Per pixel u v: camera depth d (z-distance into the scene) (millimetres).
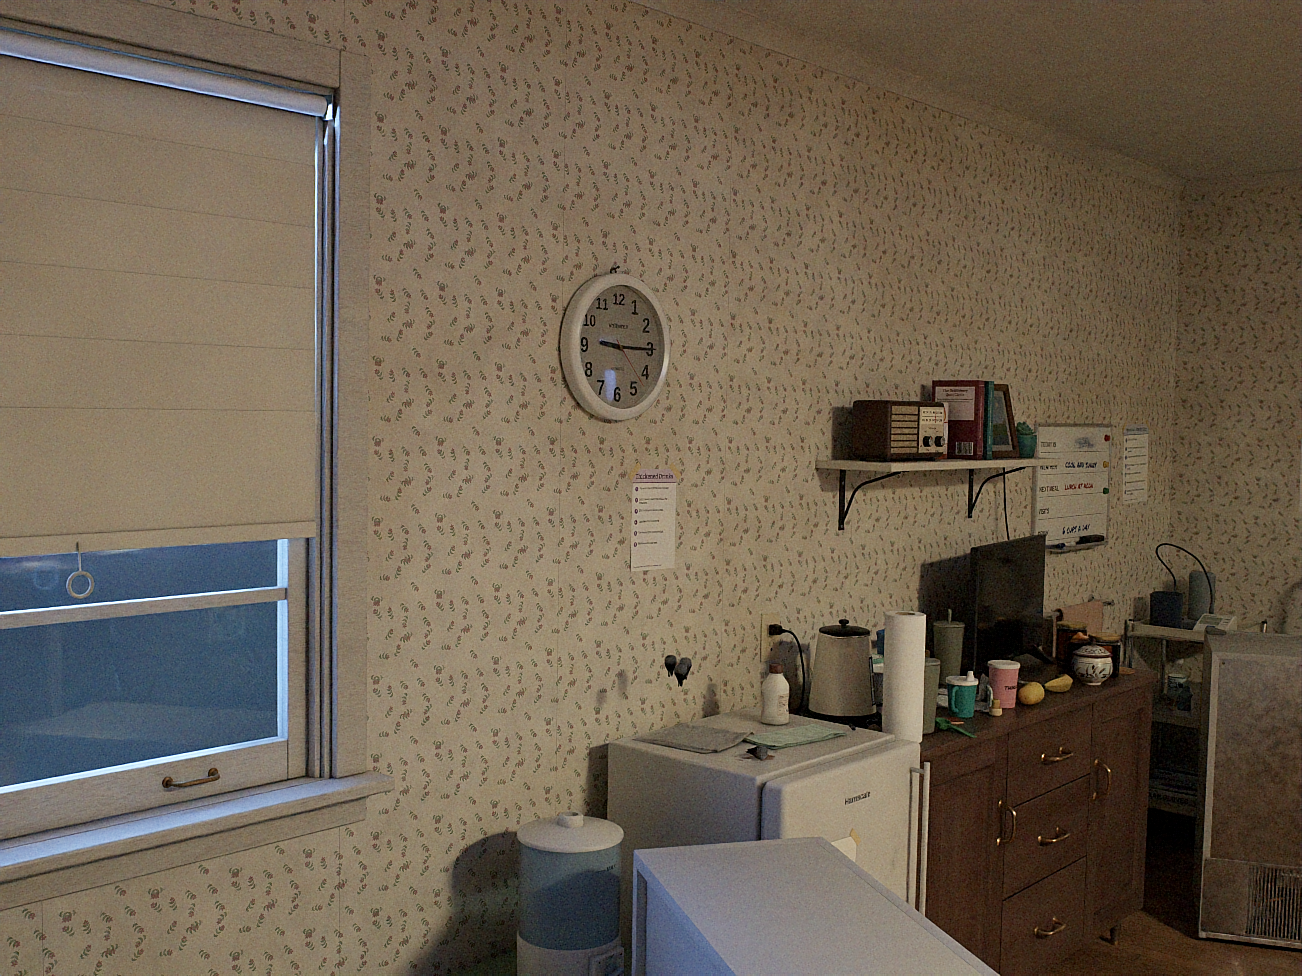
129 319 2016
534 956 2418
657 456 2902
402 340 2387
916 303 3649
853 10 2955
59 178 1929
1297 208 4718
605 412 2724
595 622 2786
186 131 2072
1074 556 4459
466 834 2554
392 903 2431
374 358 2344
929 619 3782
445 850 2517
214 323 2121
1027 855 3291
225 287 2132
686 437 2970
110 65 1948
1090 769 3541
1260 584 4842
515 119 2556
